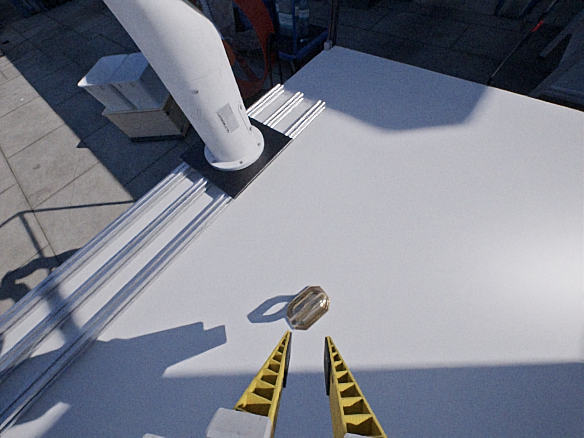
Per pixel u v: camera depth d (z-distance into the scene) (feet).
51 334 0.915
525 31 5.830
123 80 4.186
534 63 5.147
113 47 8.301
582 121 1.171
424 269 0.893
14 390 0.841
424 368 0.738
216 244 1.053
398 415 0.689
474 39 5.903
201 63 0.691
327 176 1.178
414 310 0.826
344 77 1.602
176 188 1.255
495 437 0.642
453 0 7.135
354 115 1.390
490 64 5.306
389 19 6.970
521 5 5.944
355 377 0.747
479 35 5.972
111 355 0.865
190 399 0.768
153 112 4.493
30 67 8.272
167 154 4.997
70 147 5.535
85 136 5.693
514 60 5.281
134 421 0.754
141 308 0.942
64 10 11.381
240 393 0.761
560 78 3.745
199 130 0.956
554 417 0.648
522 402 0.671
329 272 0.929
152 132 5.066
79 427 0.763
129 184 4.667
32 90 7.318
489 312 0.796
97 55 8.107
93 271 1.055
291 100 1.450
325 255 0.967
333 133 1.332
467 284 0.849
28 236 4.281
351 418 0.280
